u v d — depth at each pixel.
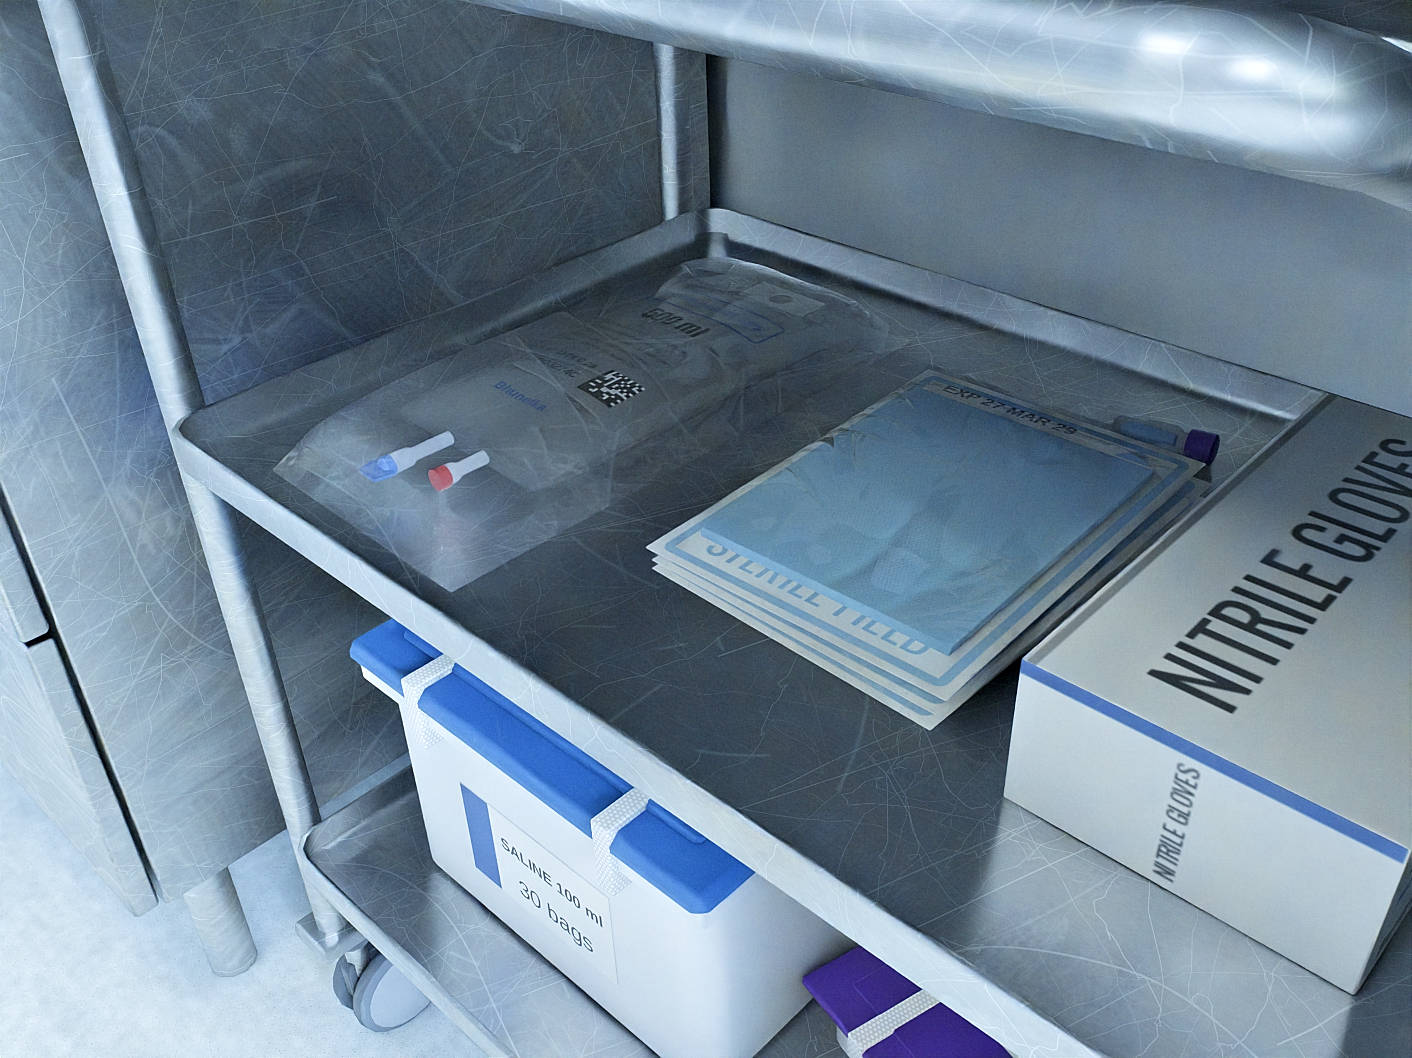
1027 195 0.859
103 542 0.764
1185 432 0.651
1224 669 0.409
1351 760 0.374
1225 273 0.787
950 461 0.587
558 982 0.750
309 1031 0.964
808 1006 0.732
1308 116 0.158
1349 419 0.534
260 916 1.054
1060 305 0.878
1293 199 0.740
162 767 0.853
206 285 0.751
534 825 0.689
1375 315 0.736
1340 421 0.533
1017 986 0.388
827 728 0.482
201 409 0.661
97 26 0.564
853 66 0.194
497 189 0.877
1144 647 0.419
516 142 0.874
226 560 0.710
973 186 0.886
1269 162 0.166
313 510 0.618
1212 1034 0.372
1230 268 0.784
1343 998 0.381
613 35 0.900
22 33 0.633
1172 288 0.816
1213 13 0.158
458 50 0.815
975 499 0.560
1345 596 0.437
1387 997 0.380
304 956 1.020
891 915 0.385
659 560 0.559
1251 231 0.765
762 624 0.534
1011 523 0.544
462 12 0.807
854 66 0.194
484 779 0.710
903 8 0.181
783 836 0.439
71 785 0.839
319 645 0.912
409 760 1.197
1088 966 0.393
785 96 0.967
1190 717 0.391
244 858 1.106
